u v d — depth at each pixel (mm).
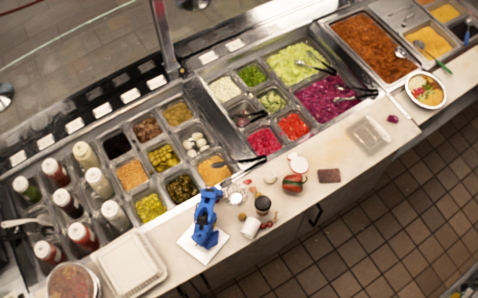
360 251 2445
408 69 1999
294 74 2035
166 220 1602
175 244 1556
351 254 2439
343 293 2327
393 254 2425
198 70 1937
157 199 1776
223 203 1631
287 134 1880
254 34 2055
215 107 1863
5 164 1734
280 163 1708
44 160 1784
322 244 2476
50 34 3415
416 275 2351
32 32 3449
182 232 1578
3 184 1702
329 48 2033
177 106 1961
